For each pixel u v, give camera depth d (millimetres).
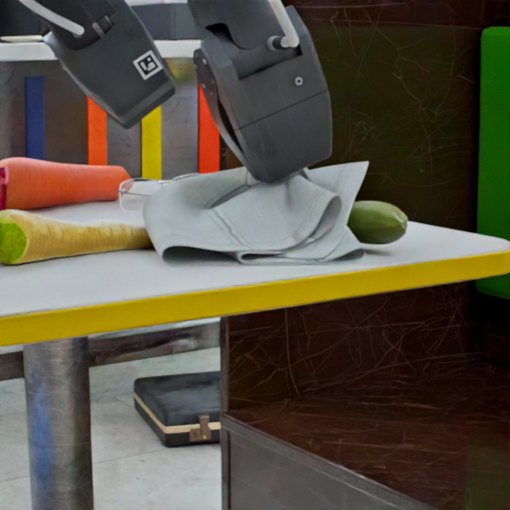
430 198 1768
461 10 1750
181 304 806
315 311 1675
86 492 1100
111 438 2829
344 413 1595
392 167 1717
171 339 3241
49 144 2951
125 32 1091
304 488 1484
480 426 1536
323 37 1614
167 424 2747
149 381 2996
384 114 1694
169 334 3235
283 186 988
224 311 827
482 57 1753
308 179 996
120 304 779
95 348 3111
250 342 1620
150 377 3033
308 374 1685
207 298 817
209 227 953
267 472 1549
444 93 1754
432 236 1040
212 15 936
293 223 961
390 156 1712
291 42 901
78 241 925
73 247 924
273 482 1540
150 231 928
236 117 941
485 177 1774
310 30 1600
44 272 869
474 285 1847
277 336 1644
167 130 3138
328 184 996
